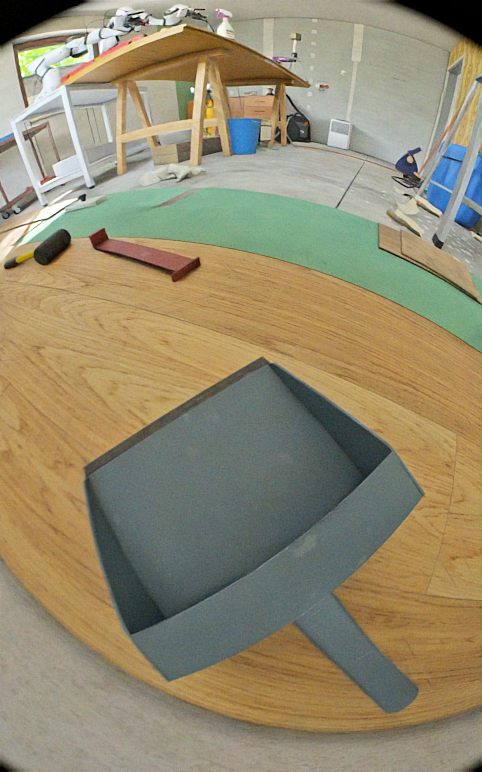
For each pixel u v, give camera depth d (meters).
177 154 0.863
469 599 0.138
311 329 0.288
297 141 1.884
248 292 0.318
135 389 0.253
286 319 0.295
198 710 0.108
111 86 0.400
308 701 0.109
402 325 0.298
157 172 0.659
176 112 1.789
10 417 0.238
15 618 0.103
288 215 0.467
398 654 0.124
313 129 1.941
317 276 0.338
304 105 1.595
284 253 0.379
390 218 0.534
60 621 0.139
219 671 0.131
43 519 0.187
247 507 0.199
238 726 0.094
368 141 1.772
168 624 0.108
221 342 0.278
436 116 0.832
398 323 0.299
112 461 0.216
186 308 0.305
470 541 0.168
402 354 0.274
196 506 0.200
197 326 0.290
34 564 0.164
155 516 0.195
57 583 0.159
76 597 0.155
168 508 0.199
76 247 0.431
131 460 0.217
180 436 0.228
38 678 0.059
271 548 0.184
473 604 0.131
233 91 1.592
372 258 0.390
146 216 0.490
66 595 0.155
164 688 0.118
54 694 0.053
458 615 0.130
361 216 0.508
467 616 0.126
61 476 0.209
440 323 0.316
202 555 0.181
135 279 0.342
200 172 0.700
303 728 0.089
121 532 0.187
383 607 0.153
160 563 0.177
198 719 0.094
